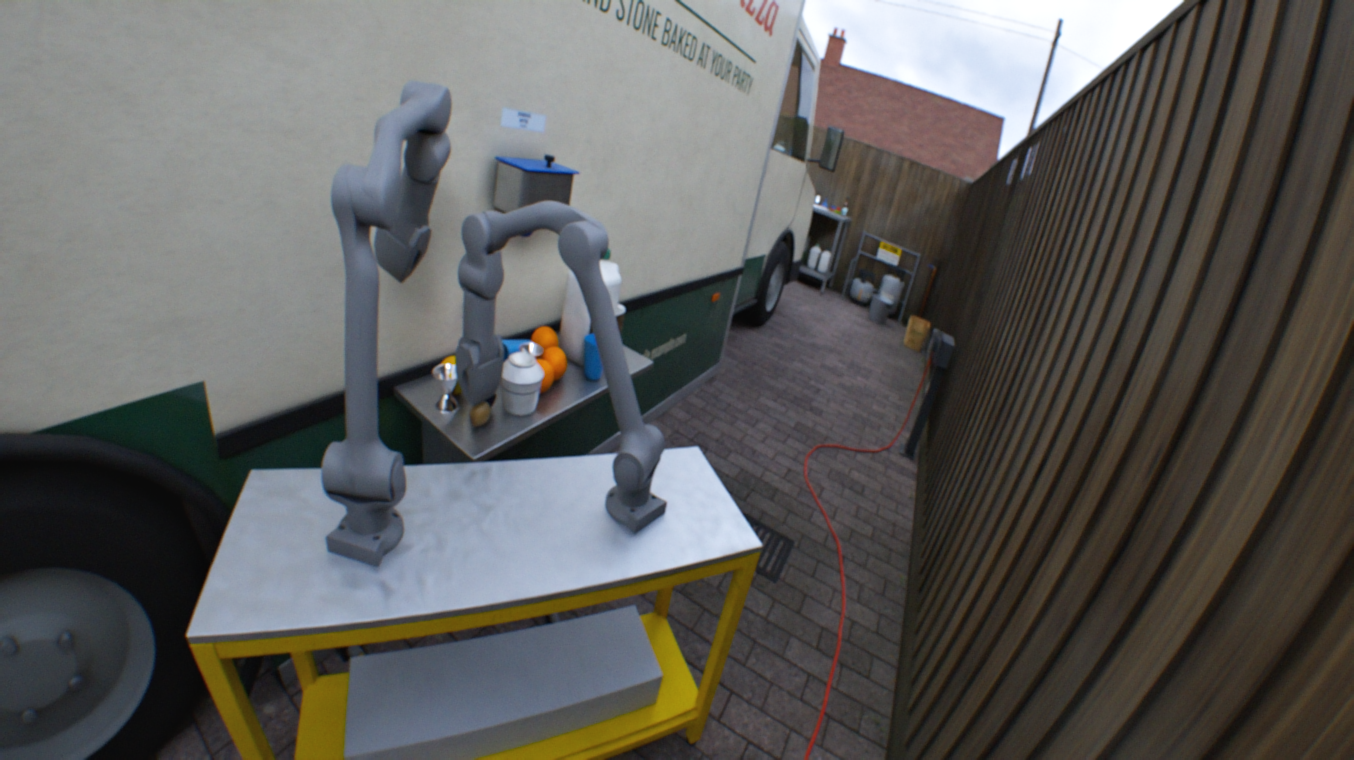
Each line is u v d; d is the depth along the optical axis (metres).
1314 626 0.242
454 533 0.700
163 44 0.420
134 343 0.479
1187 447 0.480
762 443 2.563
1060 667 0.591
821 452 2.668
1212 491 0.413
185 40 0.444
